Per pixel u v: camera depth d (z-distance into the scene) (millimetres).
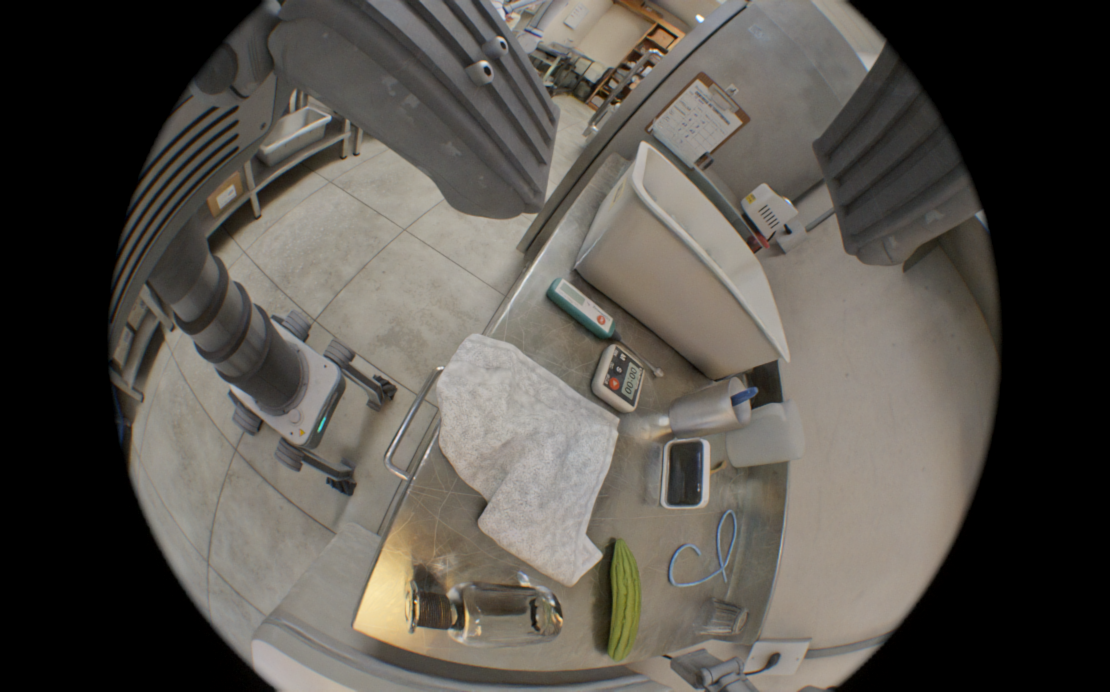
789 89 395
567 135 2837
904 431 186
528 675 209
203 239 113
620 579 229
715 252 579
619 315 437
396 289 1119
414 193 1368
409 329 1088
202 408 413
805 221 655
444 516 207
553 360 338
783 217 502
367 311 1012
